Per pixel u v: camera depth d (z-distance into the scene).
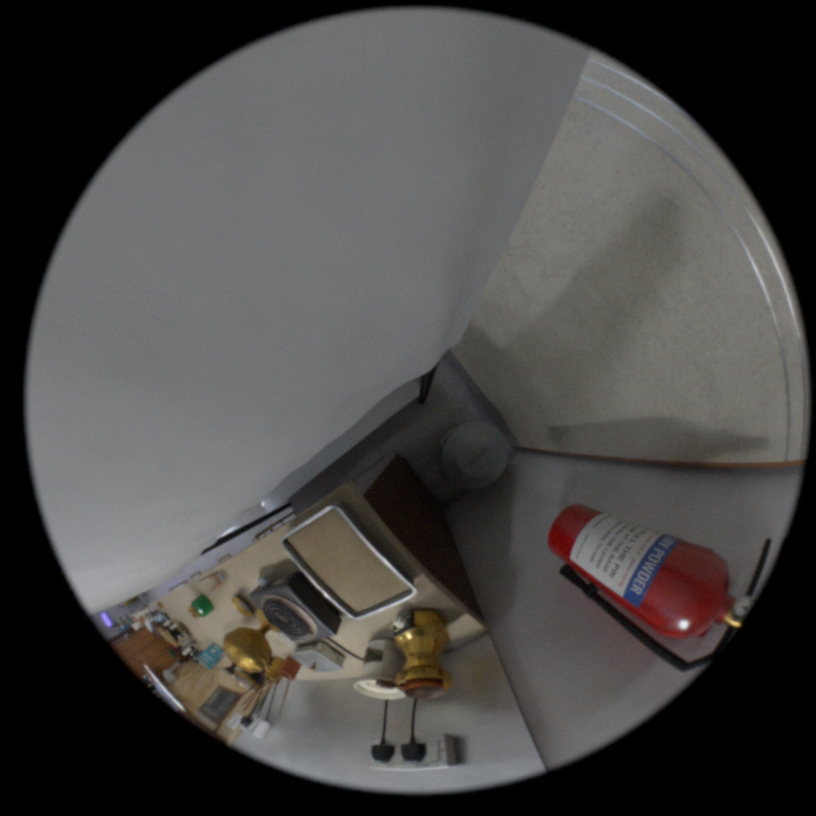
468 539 0.682
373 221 0.061
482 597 0.371
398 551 0.289
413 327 0.173
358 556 0.267
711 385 0.107
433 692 0.104
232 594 0.242
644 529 0.150
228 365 0.070
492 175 0.061
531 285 0.395
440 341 0.257
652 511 0.218
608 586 0.135
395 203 0.057
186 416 0.061
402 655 0.209
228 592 0.242
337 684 0.179
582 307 0.311
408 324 0.163
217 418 0.082
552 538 0.306
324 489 1.144
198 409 0.066
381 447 1.193
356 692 0.154
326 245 0.060
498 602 0.327
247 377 0.086
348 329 0.122
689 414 0.165
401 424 1.217
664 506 0.197
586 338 0.347
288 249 0.051
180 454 0.070
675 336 0.152
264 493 0.296
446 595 0.274
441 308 0.168
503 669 0.144
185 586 0.217
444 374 1.268
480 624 0.256
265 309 0.066
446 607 0.267
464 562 0.562
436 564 0.378
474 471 0.765
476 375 1.031
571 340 0.391
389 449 1.192
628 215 0.116
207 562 0.953
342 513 0.265
